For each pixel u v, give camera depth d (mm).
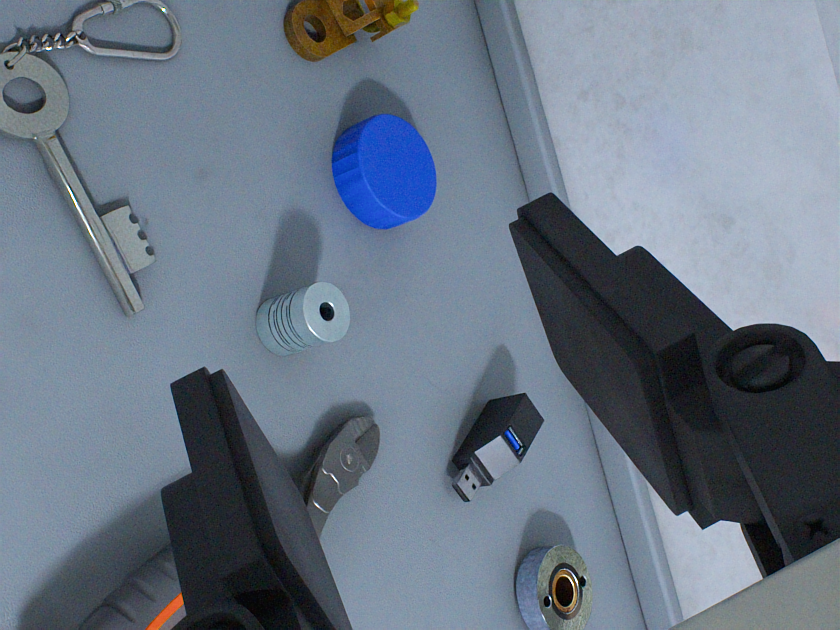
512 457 515
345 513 464
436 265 539
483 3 601
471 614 507
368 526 472
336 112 510
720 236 546
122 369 401
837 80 495
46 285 386
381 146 499
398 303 514
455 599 501
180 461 411
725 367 120
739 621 87
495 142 595
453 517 511
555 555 535
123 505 390
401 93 546
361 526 469
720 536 575
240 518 121
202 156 448
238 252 451
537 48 597
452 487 515
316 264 481
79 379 388
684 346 120
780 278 529
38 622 359
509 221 589
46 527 368
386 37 547
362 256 503
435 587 494
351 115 517
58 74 402
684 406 123
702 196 549
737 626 87
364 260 503
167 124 438
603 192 586
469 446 518
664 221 565
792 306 528
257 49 482
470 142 579
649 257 144
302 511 155
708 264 553
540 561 527
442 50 577
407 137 513
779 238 526
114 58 426
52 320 385
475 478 513
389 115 507
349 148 493
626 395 133
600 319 128
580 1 575
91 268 400
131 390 402
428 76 565
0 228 378
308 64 503
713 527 577
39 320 381
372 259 507
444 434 518
